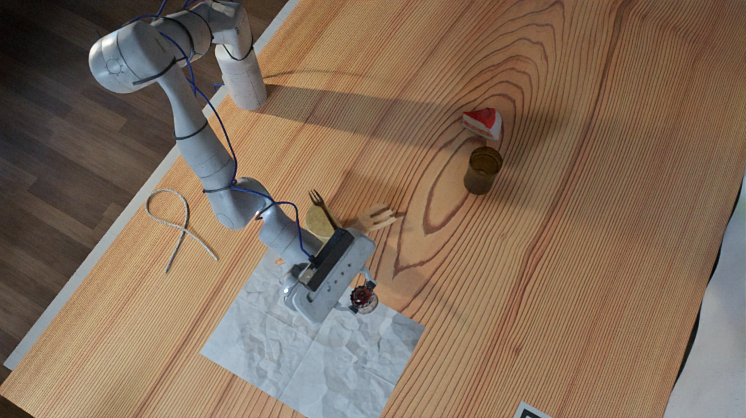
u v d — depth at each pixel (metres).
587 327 1.310
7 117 2.414
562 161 1.475
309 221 1.330
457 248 1.381
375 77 1.572
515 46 1.617
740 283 1.196
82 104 2.441
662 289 1.346
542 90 1.560
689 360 1.270
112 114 2.423
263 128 1.507
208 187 1.020
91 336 1.293
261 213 1.071
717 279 1.316
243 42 1.294
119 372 1.263
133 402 1.239
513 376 1.266
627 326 1.311
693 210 1.425
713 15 1.665
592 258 1.374
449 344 1.292
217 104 1.538
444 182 1.450
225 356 1.278
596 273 1.360
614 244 1.388
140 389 1.250
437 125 1.514
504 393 1.252
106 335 1.295
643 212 1.422
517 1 1.680
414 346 1.290
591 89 1.562
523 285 1.347
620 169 1.468
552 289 1.344
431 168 1.465
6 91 2.464
